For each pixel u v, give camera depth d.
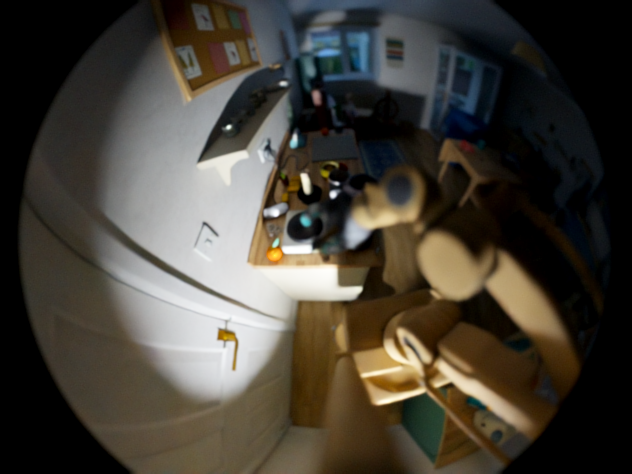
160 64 0.182
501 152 1.217
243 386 0.556
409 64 1.875
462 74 2.372
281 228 0.832
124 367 0.148
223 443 0.297
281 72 1.169
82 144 0.084
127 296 0.213
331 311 1.461
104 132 0.127
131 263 0.226
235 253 0.664
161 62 0.181
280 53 1.082
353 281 0.965
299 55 1.972
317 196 0.901
